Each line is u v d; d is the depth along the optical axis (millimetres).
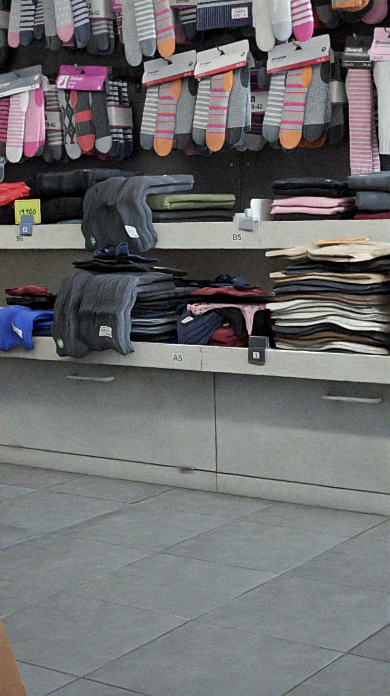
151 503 2925
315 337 2788
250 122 3430
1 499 3003
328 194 3076
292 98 3368
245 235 3150
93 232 3385
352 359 2693
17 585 2313
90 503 2940
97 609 2163
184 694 1777
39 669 1889
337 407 2792
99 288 3036
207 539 2597
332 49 3459
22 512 2869
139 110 3917
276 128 3411
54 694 1789
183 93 3599
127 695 1779
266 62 3505
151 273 3117
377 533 2610
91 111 3804
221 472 3015
